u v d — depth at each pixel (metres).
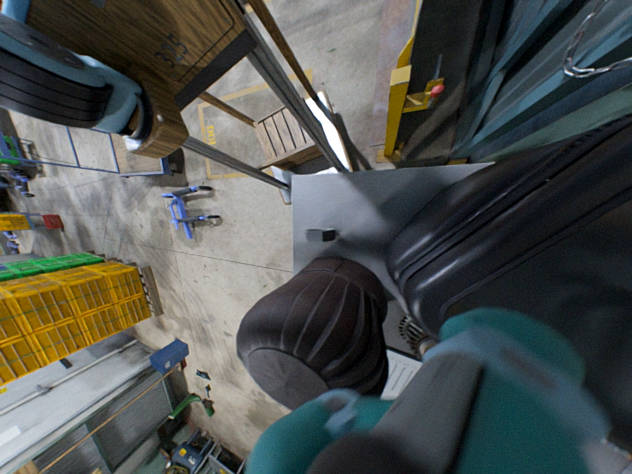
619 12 0.308
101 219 2.708
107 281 2.111
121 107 0.301
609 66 0.274
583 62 0.301
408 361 0.324
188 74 0.321
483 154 0.739
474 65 0.726
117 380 2.642
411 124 0.922
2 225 3.353
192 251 1.977
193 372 2.785
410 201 0.262
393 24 0.846
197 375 2.754
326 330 0.145
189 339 2.552
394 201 0.270
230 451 2.998
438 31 0.799
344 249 0.323
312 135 0.602
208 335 2.307
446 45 0.800
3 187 4.310
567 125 0.406
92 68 0.246
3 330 1.536
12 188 4.249
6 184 4.256
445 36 0.794
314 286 0.203
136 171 1.676
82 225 3.075
